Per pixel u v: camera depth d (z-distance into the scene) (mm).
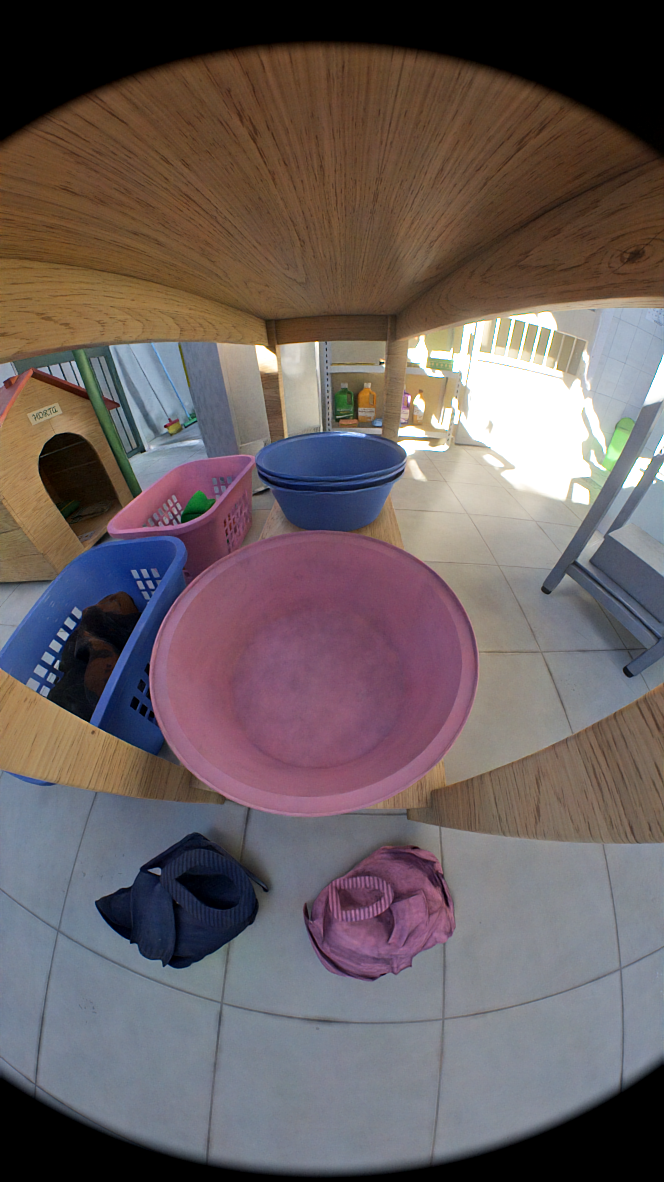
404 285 276
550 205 55
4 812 352
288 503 630
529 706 509
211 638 396
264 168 57
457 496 1159
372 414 1771
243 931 283
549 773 114
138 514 756
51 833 348
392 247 159
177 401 2867
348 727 365
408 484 1245
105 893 295
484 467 1443
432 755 218
